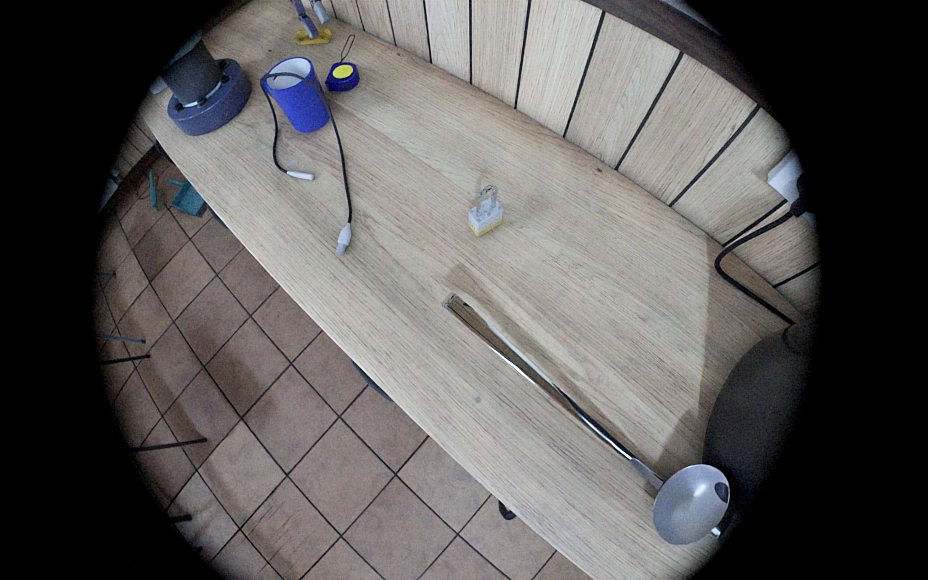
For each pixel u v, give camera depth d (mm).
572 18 340
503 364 391
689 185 404
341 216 467
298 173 486
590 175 471
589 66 377
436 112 522
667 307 403
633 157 436
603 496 339
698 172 380
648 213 447
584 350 392
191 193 1591
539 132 500
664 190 438
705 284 410
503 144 495
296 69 476
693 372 376
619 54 338
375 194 476
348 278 436
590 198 458
